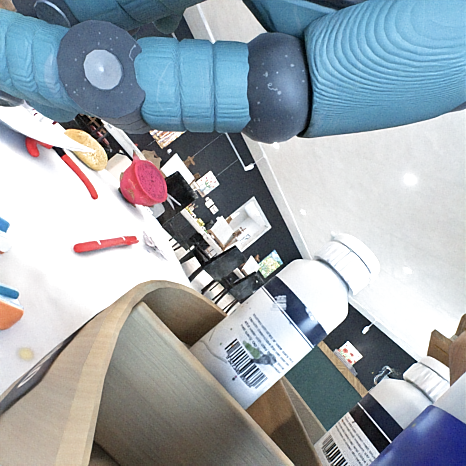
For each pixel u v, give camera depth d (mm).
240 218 12341
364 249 137
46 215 195
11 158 214
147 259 338
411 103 52
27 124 271
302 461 128
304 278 133
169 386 80
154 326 78
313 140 3426
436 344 1334
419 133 2103
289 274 139
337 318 131
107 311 70
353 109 52
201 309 176
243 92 50
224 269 3675
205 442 83
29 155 250
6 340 102
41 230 176
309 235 6463
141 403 79
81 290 166
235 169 5882
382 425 153
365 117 54
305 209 5445
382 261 4158
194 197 2845
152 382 79
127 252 291
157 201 476
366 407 165
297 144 3850
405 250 3406
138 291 86
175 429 81
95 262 209
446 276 3081
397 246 3497
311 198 4791
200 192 5692
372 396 169
